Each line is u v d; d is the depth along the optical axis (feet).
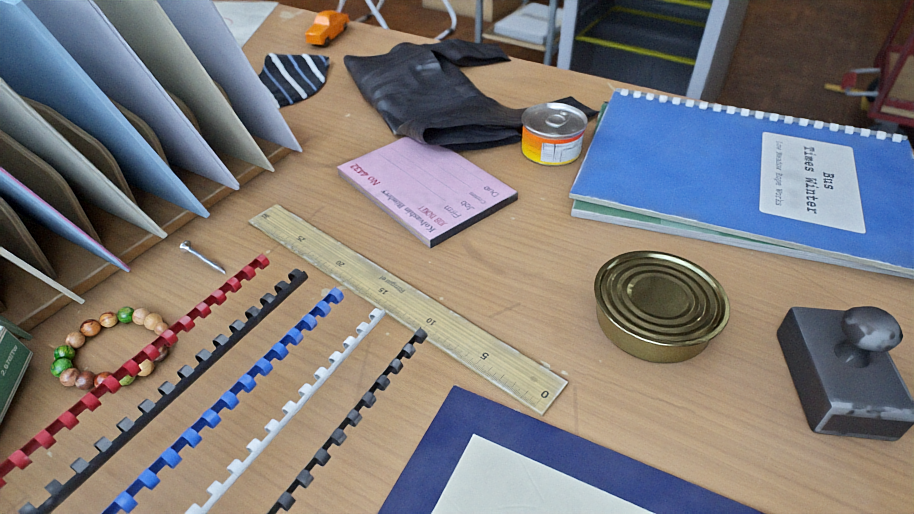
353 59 2.358
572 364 1.310
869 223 1.597
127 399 1.252
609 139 1.927
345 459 1.144
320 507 1.073
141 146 1.406
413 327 1.383
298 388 1.269
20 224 1.357
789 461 1.132
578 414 1.214
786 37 8.594
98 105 1.316
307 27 2.824
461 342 1.348
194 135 1.530
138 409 1.233
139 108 1.571
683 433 1.179
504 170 1.890
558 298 1.463
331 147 2.005
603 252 1.590
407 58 2.233
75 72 1.215
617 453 1.138
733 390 1.255
